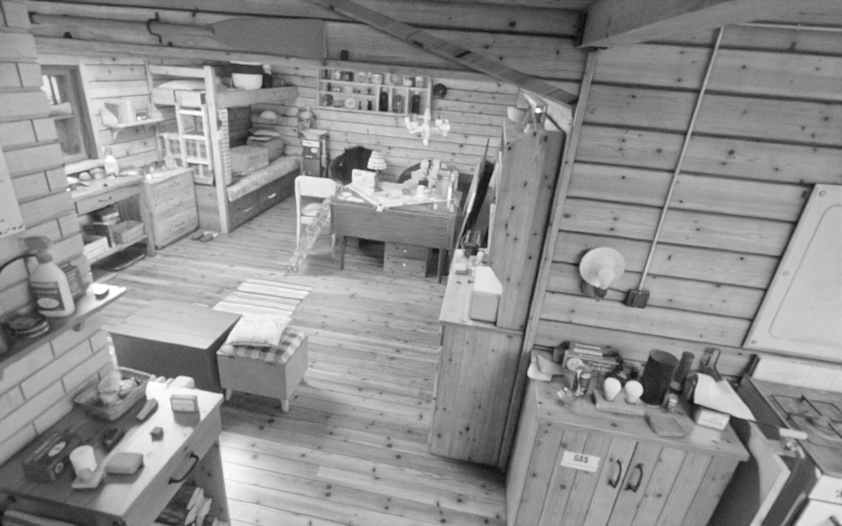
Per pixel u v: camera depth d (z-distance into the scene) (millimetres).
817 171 1591
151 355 2625
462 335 2140
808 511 1488
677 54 1527
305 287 4120
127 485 1324
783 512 1580
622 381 1883
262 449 2423
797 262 1707
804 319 1787
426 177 6259
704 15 608
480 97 6056
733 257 1757
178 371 2638
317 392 2862
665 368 1674
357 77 6196
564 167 1725
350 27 1699
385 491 2242
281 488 2215
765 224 1689
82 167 3927
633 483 1706
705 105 1571
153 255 4481
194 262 4437
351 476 2307
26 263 1348
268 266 4476
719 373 1871
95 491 1299
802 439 1563
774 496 1478
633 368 1898
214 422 1682
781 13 544
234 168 5767
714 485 1645
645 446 1630
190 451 1551
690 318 1885
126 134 4480
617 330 1975
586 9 1459
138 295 3788
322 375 3016
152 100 4708
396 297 4083
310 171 6507
